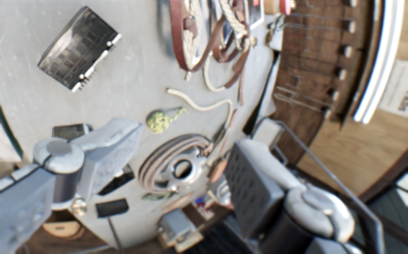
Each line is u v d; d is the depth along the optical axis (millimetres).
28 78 193
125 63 236
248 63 362
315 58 717
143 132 258
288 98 945
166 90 260
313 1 748
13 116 186
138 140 51
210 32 289
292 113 857
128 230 318
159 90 260
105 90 229
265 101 481
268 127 375
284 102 1003
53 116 206
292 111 865
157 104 262
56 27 202
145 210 312
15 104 187
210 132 336
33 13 192
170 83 266
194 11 221
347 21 378
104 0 220
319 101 553
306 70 805
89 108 223
